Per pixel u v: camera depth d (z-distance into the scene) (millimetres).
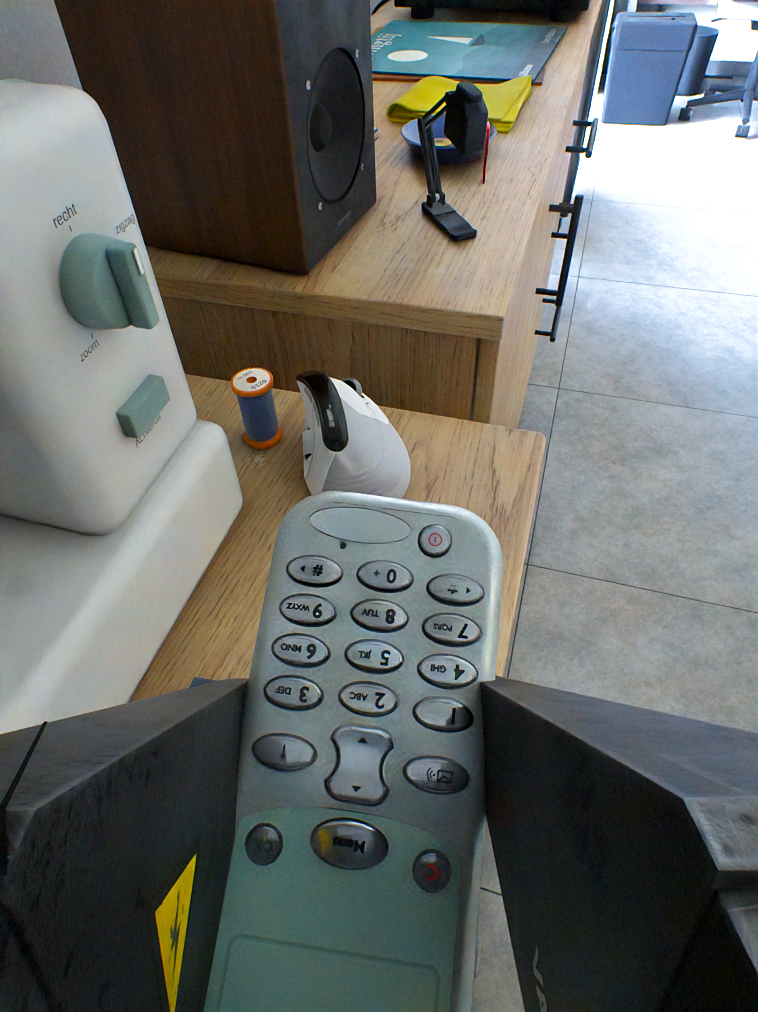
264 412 487
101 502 327
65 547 339
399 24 1155
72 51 507
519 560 426
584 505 1438
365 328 574
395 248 602
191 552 392
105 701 334
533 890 84
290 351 618
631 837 53
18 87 266
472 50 1020
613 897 57
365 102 582
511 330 648
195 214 569
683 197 2481
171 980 74
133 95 512
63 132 258
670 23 2715
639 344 1842
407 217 645
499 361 575
